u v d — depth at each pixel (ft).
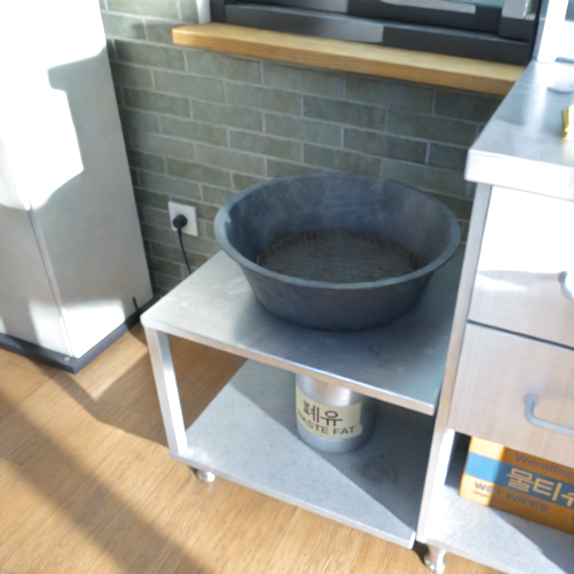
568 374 2.430
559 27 3.050
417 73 3.652
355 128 4.272
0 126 3.825
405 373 2.987
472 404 2.707
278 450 3.957
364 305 3.033
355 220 3.991
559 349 2.383
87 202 4.680
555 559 3.413
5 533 3.787
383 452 3.991
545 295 2.277
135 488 4.117
